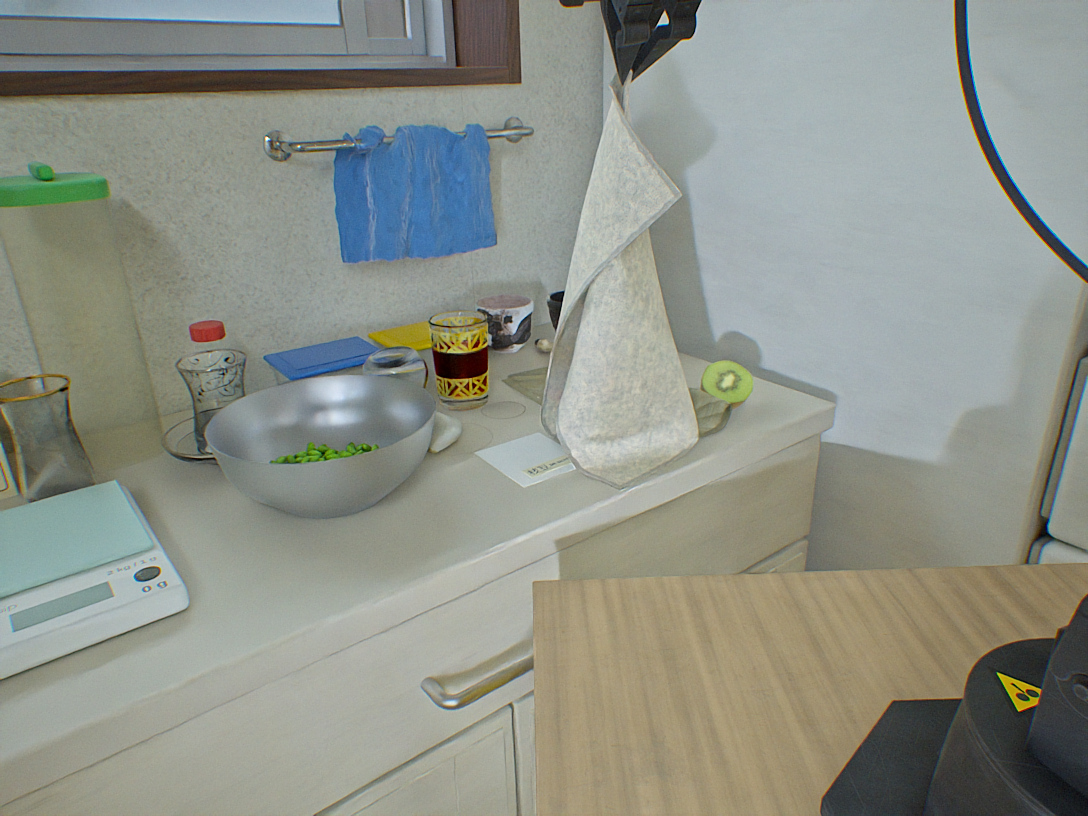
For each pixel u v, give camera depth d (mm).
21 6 774
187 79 766
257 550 597
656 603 522
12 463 747
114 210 770
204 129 797
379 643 562
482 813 686
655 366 690
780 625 499
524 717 687
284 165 855
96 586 519
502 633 638
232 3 883
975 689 332
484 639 627
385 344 899
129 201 775
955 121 715
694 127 951
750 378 815
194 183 806
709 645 483
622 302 650
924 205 756
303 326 922
